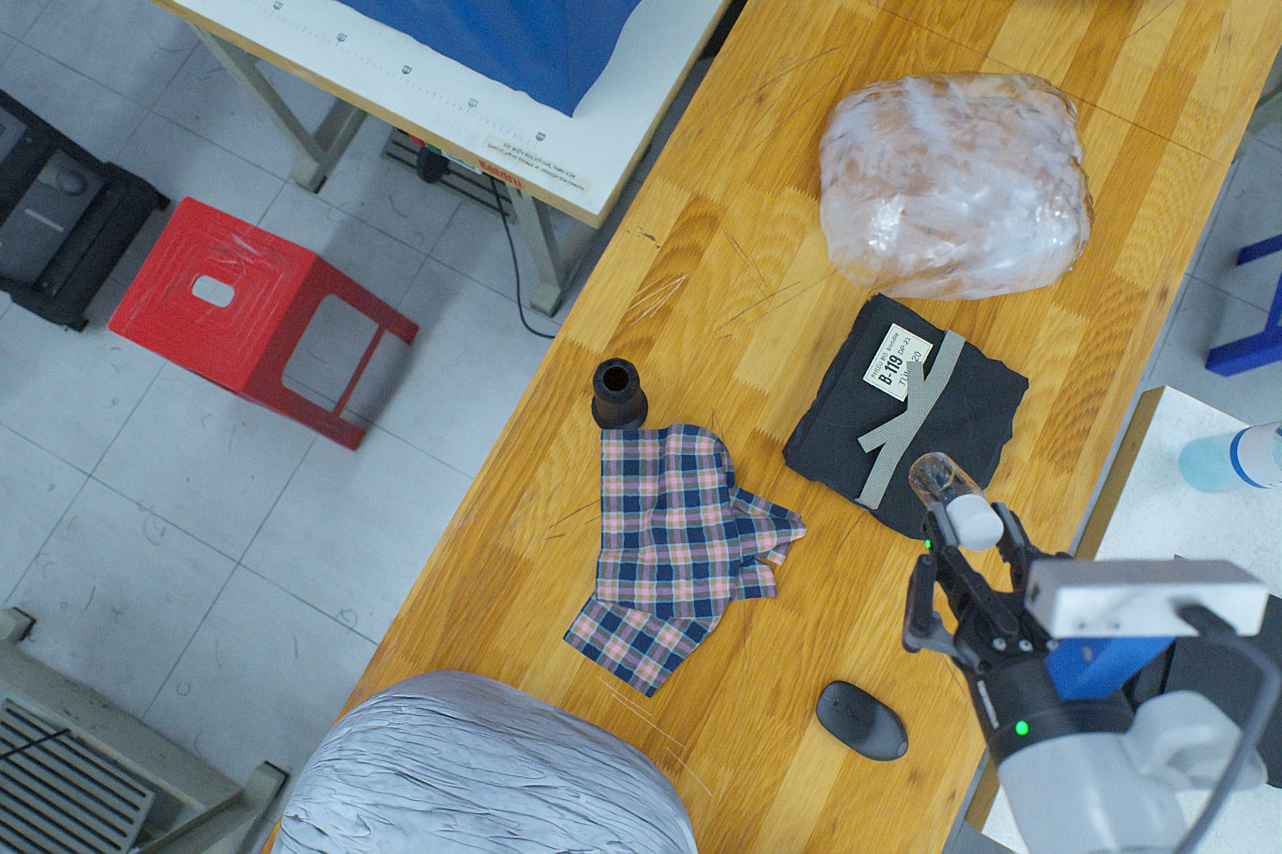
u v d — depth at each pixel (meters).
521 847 0.610
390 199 1.716
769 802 0.771
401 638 0.803
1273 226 1.692
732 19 1.576
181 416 1.625
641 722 0.786
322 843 0.610
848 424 0.802
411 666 0.798
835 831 0.765
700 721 0.786
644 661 0.794
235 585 1.558
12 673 1.394
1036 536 0.819
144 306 1.200
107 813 1.380
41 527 1.582
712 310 0.869
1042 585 0.322
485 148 0.909
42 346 1.656
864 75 0.925
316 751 0.682
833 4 0.943
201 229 1.225
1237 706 0.732
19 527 1.582
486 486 0.833
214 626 1.543
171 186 1.725
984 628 0.425
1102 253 0.880
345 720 0.690
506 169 0.904
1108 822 0.328
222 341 1.189
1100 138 0.907
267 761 1.490
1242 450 0.739
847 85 0.922
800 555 0.817
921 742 0.781
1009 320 0.865
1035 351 0.858
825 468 0.793
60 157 1.436
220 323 1.194
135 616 1.547
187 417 1.624
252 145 1.744
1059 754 0.353
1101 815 0.330
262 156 1.738
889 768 0.776
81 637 1.540
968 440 0.797
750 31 0.937
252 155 1.739
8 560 1.570
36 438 1.618
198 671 1.526
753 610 0.807
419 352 1.649
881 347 0.809
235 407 1.628
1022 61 0.927
